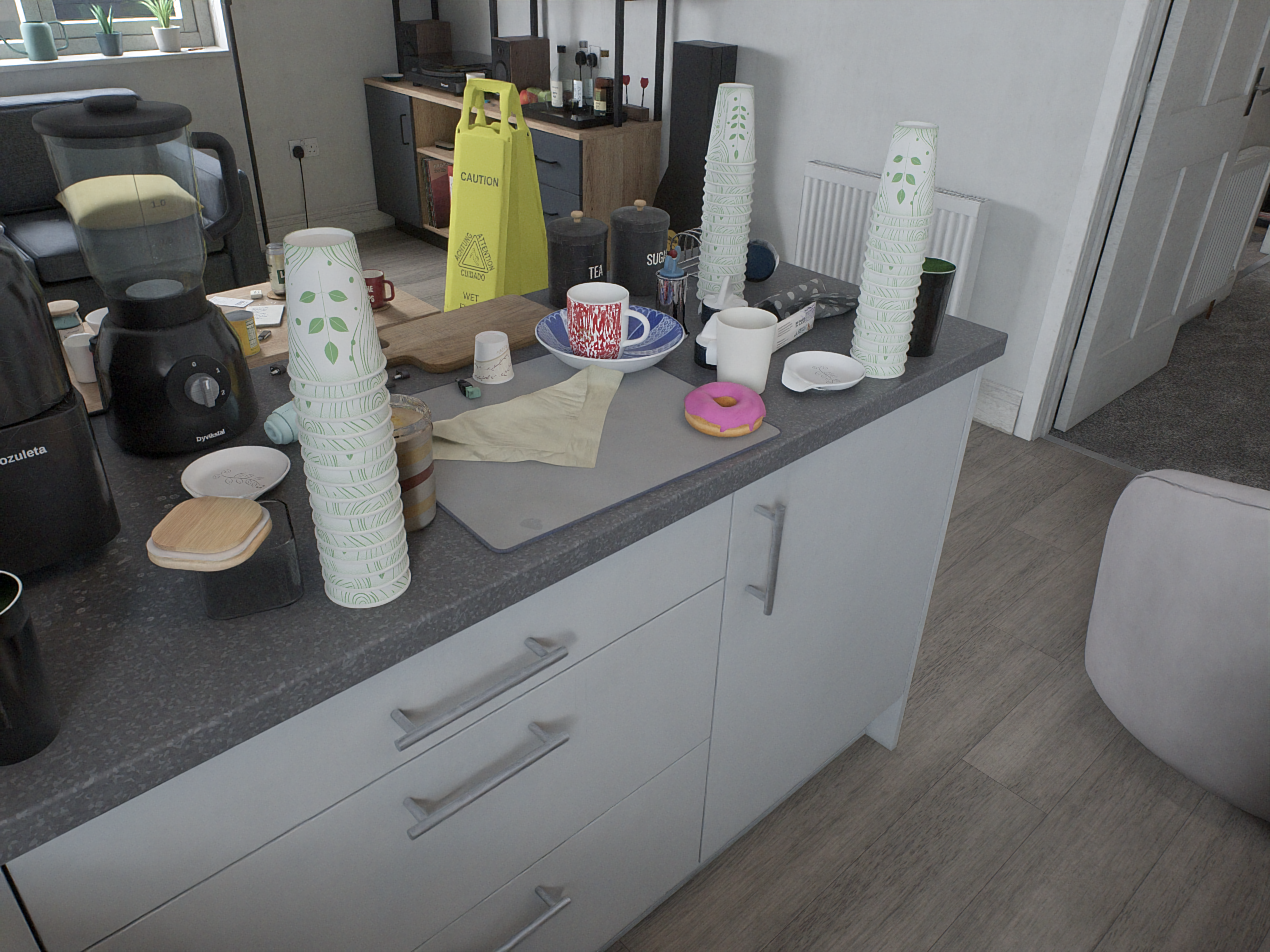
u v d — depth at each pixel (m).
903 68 3.034
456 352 1.343
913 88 3.031
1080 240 2.789
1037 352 3.000
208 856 0.827
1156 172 2.826
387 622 0.859
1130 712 1.865
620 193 3.840
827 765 1.909
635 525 1.028
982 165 2.947
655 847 1.399
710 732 1.384
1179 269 3.366
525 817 1.137
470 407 1.224
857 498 1.405
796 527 1.314
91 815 0.709
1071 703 2.078
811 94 3.316
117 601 0.875
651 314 1.412
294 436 1.124
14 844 0.676
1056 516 2.731
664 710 1.262
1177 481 1.699
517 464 1.101
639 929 1.592
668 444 1.152
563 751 1.138
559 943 1.314
